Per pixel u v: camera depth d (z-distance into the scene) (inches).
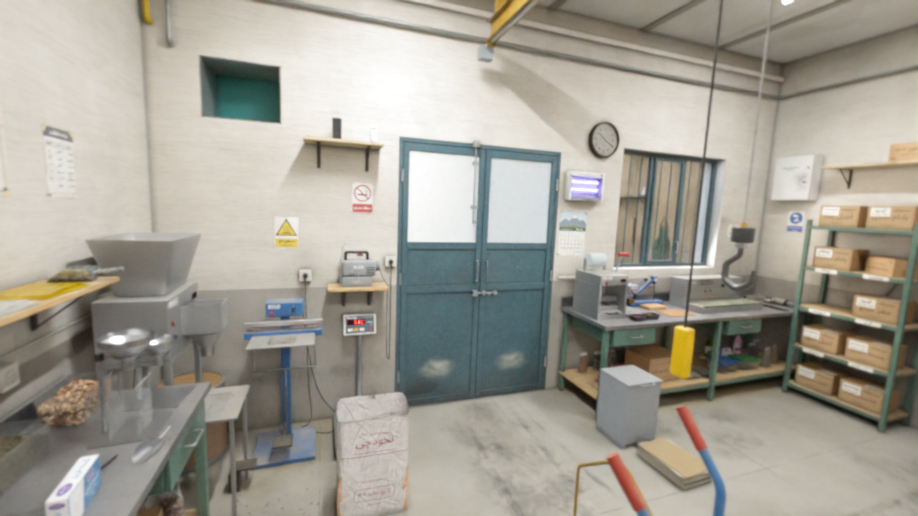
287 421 112.61
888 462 114.97
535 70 134.74
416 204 127.82
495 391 146.09
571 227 147.67
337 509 85.73
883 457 117.35
